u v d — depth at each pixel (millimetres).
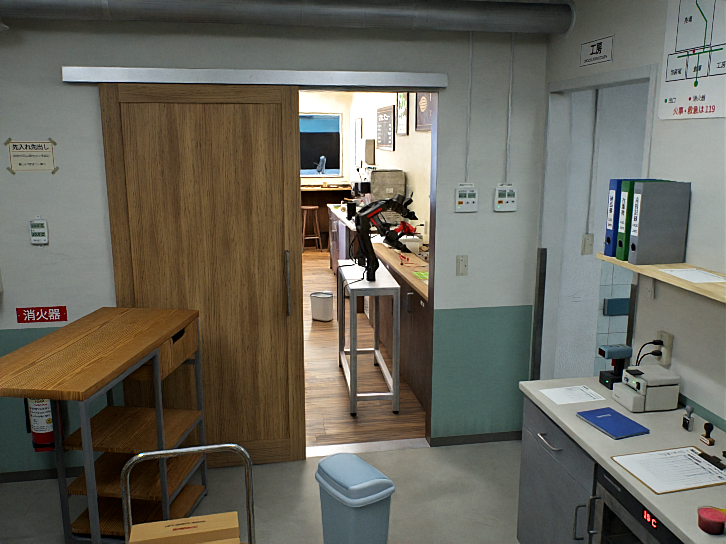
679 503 1803
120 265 3280
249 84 3224
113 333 2774
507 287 3724
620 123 3642
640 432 2210
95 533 2248
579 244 3748
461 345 3747
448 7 3071
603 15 2917
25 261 3241
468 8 3087
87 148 3185
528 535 2709
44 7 2782
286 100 3259
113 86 3107
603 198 3716
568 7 3184
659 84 2536
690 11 2339
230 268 3392
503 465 3631
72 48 3085
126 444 2861
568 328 3846
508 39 3437
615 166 3689
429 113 5758
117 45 3116
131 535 1814
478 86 3460
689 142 2374
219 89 3193
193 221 3311
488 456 3733
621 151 3677
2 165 3134
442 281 3648
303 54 3272
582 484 2235
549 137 3501
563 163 3545
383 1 3023
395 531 3024
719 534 1662
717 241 2248
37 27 3041
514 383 3857
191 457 3197
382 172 6613
